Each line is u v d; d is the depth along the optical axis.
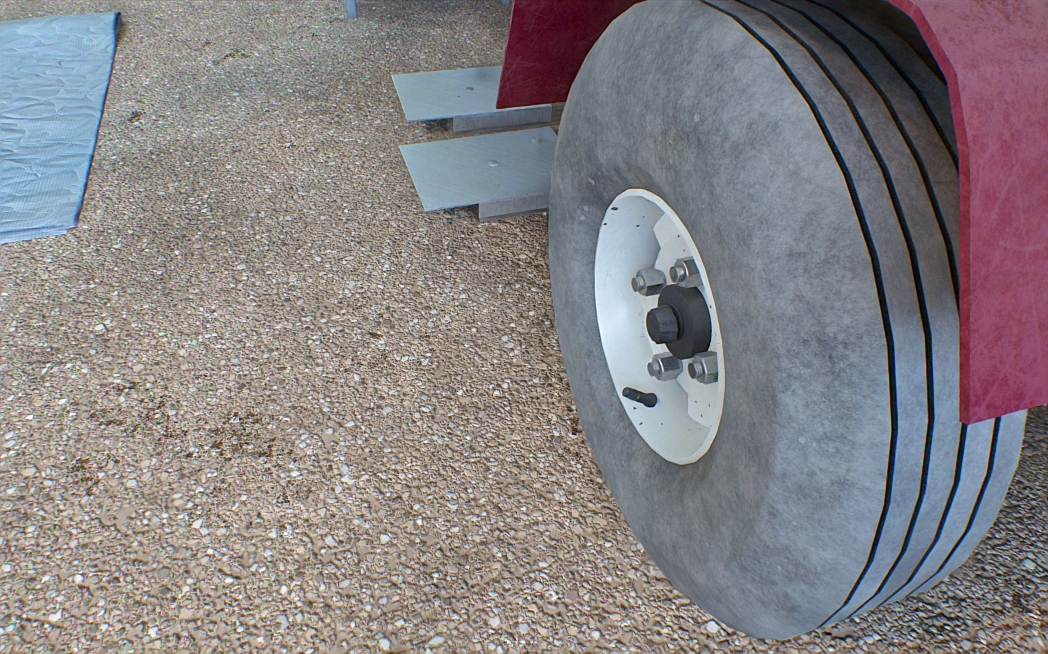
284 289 0.909
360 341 0.845
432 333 0.860
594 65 0.521
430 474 0.710
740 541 0.426
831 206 0.324
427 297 0.909
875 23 0.388
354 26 1.586
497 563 0.642
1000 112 0.214
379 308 0.890
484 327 0.872
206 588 0.612
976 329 0.224
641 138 0.458
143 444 0.721
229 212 1.031
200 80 1.353
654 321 0.535
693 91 0.393
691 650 0.590
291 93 1.325
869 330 0.318
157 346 0.825
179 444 0.723
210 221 1.013
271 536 0.652
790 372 0.351
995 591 0.639
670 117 0.413
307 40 1.517
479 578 0.630
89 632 0.580
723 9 0.393
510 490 0.700
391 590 0.619
